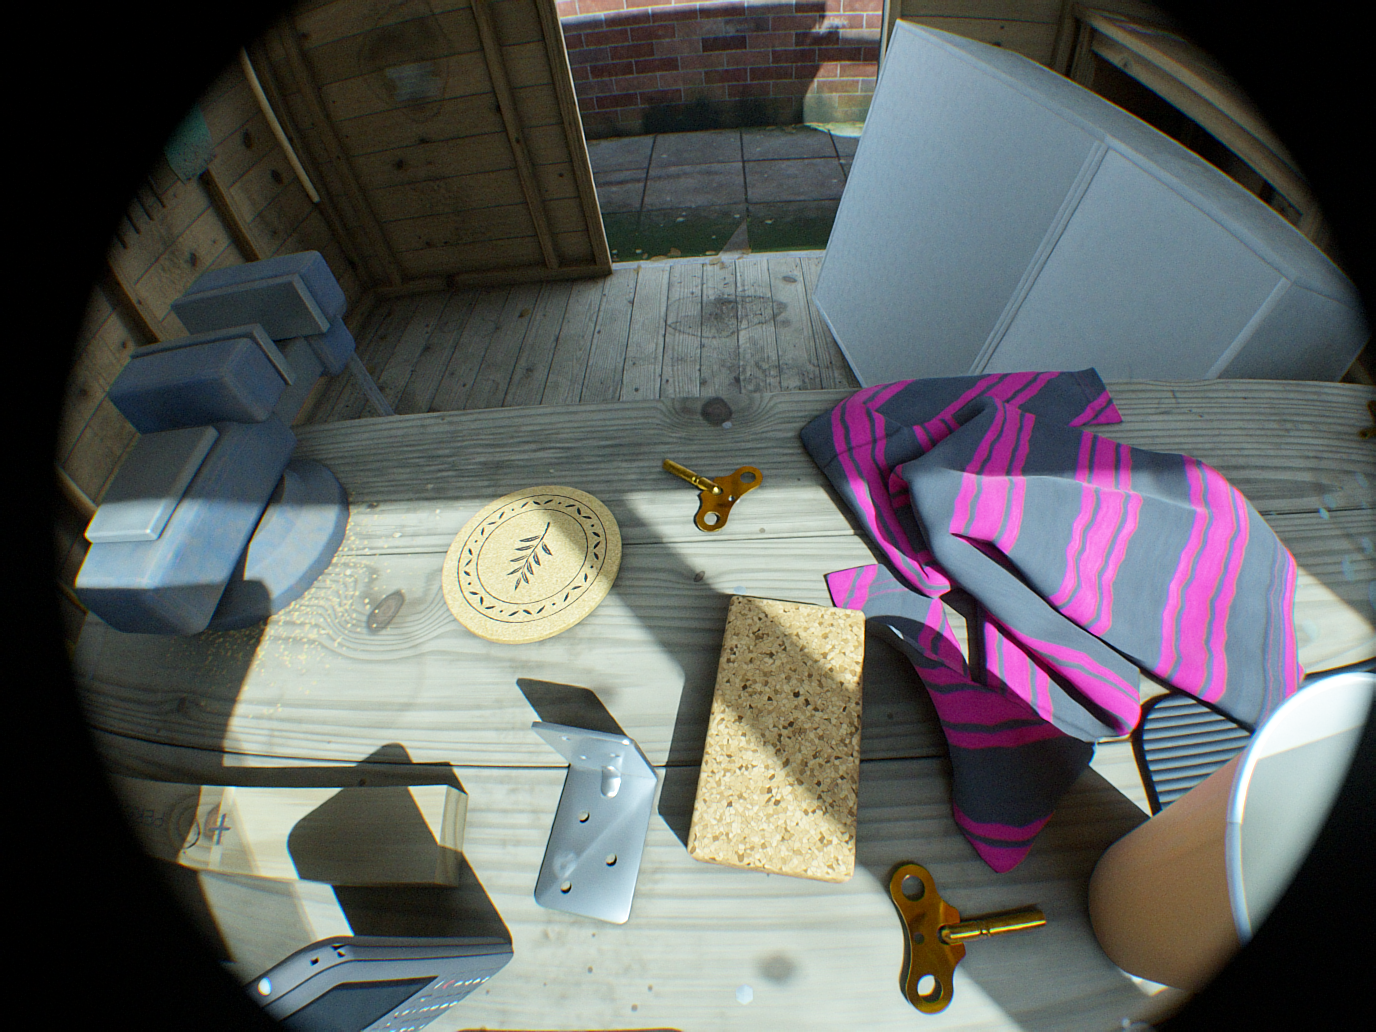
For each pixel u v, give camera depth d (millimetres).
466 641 296
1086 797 233
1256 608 262
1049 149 886
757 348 1799
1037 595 271
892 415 367
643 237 2261
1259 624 257
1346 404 360
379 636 301
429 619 305
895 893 216
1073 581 263
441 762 261
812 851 205
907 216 1290
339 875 211
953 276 1160
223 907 219
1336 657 254
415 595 315
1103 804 231
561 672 283
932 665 229
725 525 325
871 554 313
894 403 373
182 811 225
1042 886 215
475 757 261
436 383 1802
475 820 244
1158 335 748
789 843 208
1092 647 256
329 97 1582
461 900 224
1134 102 1610
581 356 1831
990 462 327
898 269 1345
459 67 1559
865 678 273
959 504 271
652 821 241
